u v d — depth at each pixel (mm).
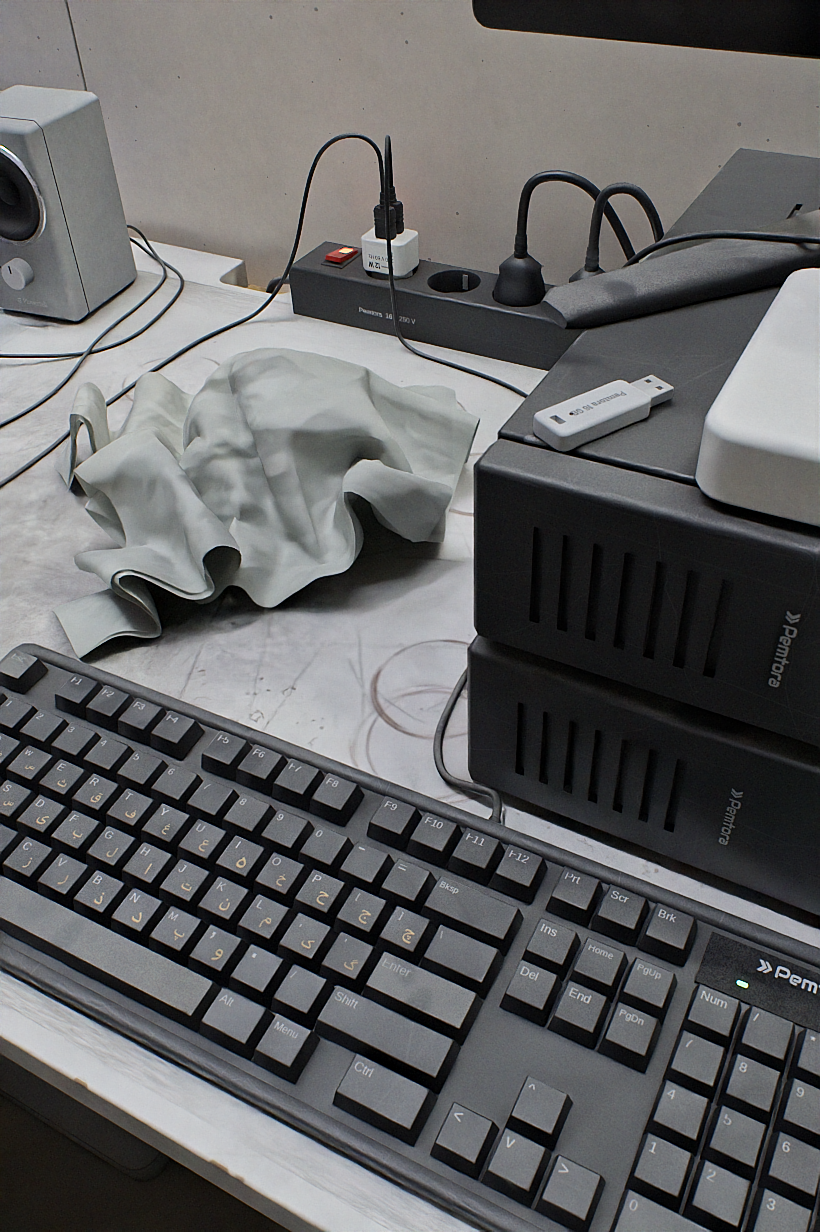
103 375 781
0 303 854
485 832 445
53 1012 410
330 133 826
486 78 741
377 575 599
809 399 330
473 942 401
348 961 399
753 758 385
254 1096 374
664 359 412
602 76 703
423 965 401
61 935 414
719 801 407
